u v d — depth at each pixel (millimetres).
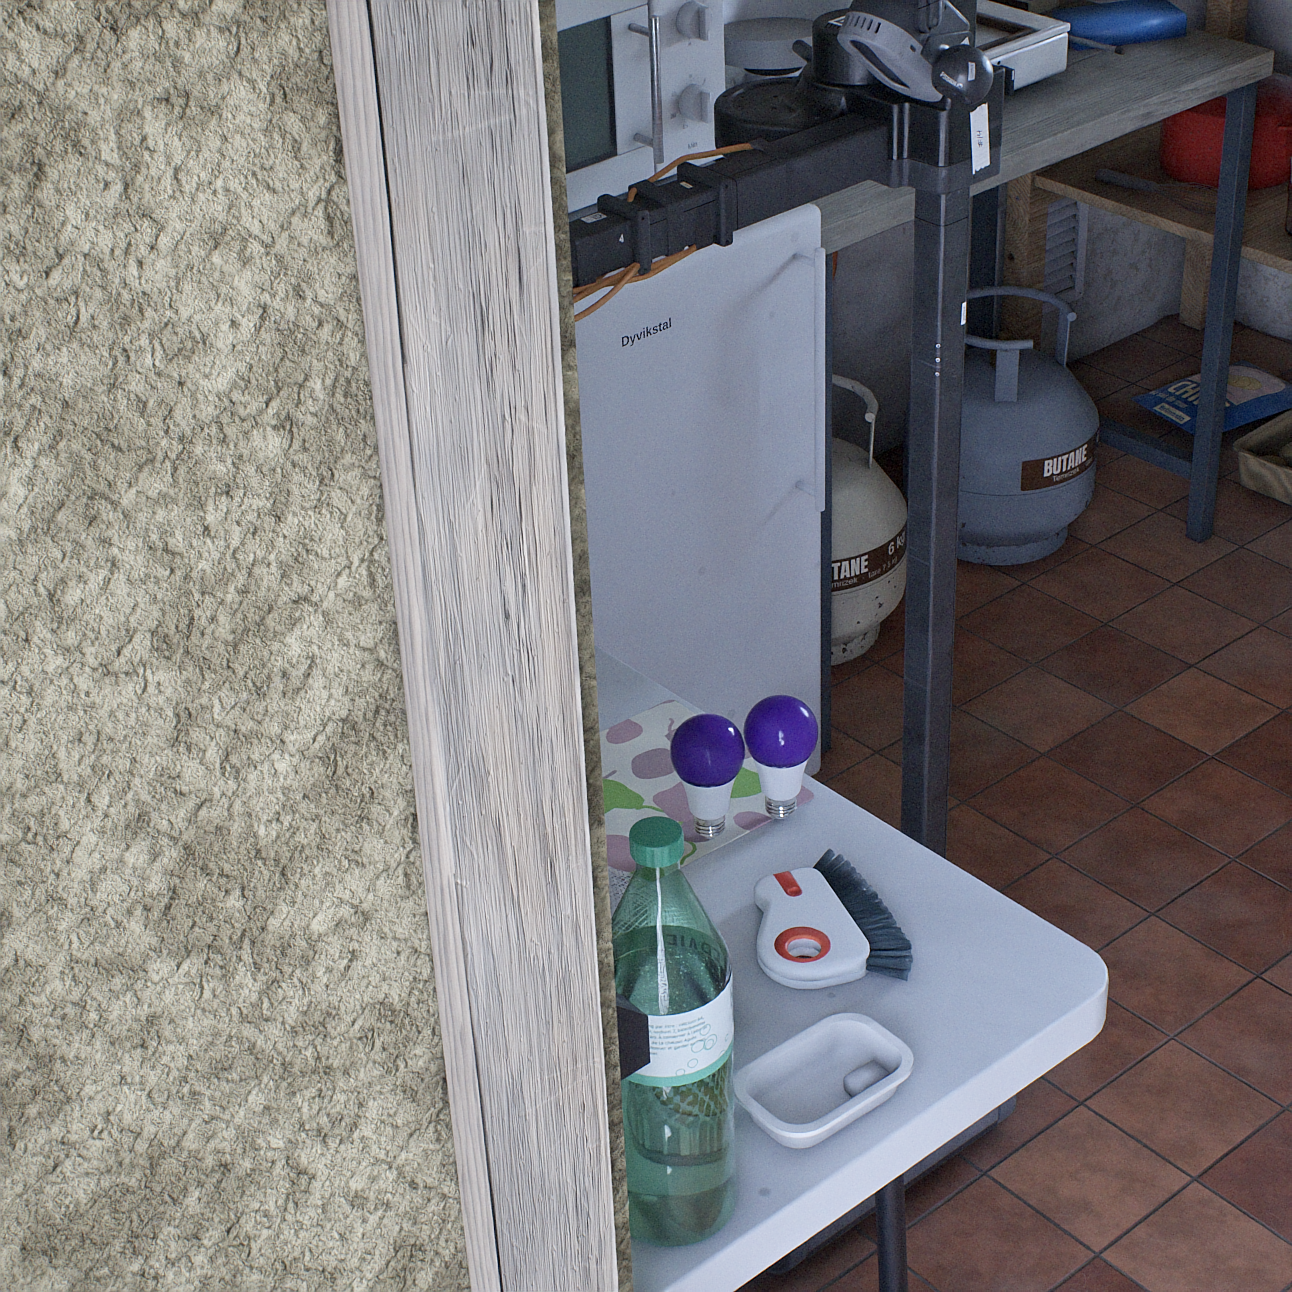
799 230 2729
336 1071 1107
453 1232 1212
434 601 991
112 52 826
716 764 1856
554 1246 1227
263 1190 1106
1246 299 4333
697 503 2799
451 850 1057
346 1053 1107
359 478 975
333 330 936
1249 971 2860
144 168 852
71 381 868
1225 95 3341
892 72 1958
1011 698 3373
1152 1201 2555
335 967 1079
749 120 2087
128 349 878
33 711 914
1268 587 3592
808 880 1841
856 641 3464
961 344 2191
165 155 856
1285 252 3552
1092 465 3634
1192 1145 2622
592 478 2668
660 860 1417
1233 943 2905
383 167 886
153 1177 1056
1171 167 3803
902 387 3975
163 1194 1064
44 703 916
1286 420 3903
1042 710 3344
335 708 1016
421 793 1059
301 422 944
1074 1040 1752
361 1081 1121
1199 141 3735
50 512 884
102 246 854
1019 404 3542
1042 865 3049
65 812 944
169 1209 1071
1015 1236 2523
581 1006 1163
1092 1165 2604
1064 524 3636
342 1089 1115
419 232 910
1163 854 3057
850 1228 2500
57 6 806
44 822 939
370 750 1040
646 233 1918
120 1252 1061
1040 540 3670
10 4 795
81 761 939
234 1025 1052
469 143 909
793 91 2134
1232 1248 2495
